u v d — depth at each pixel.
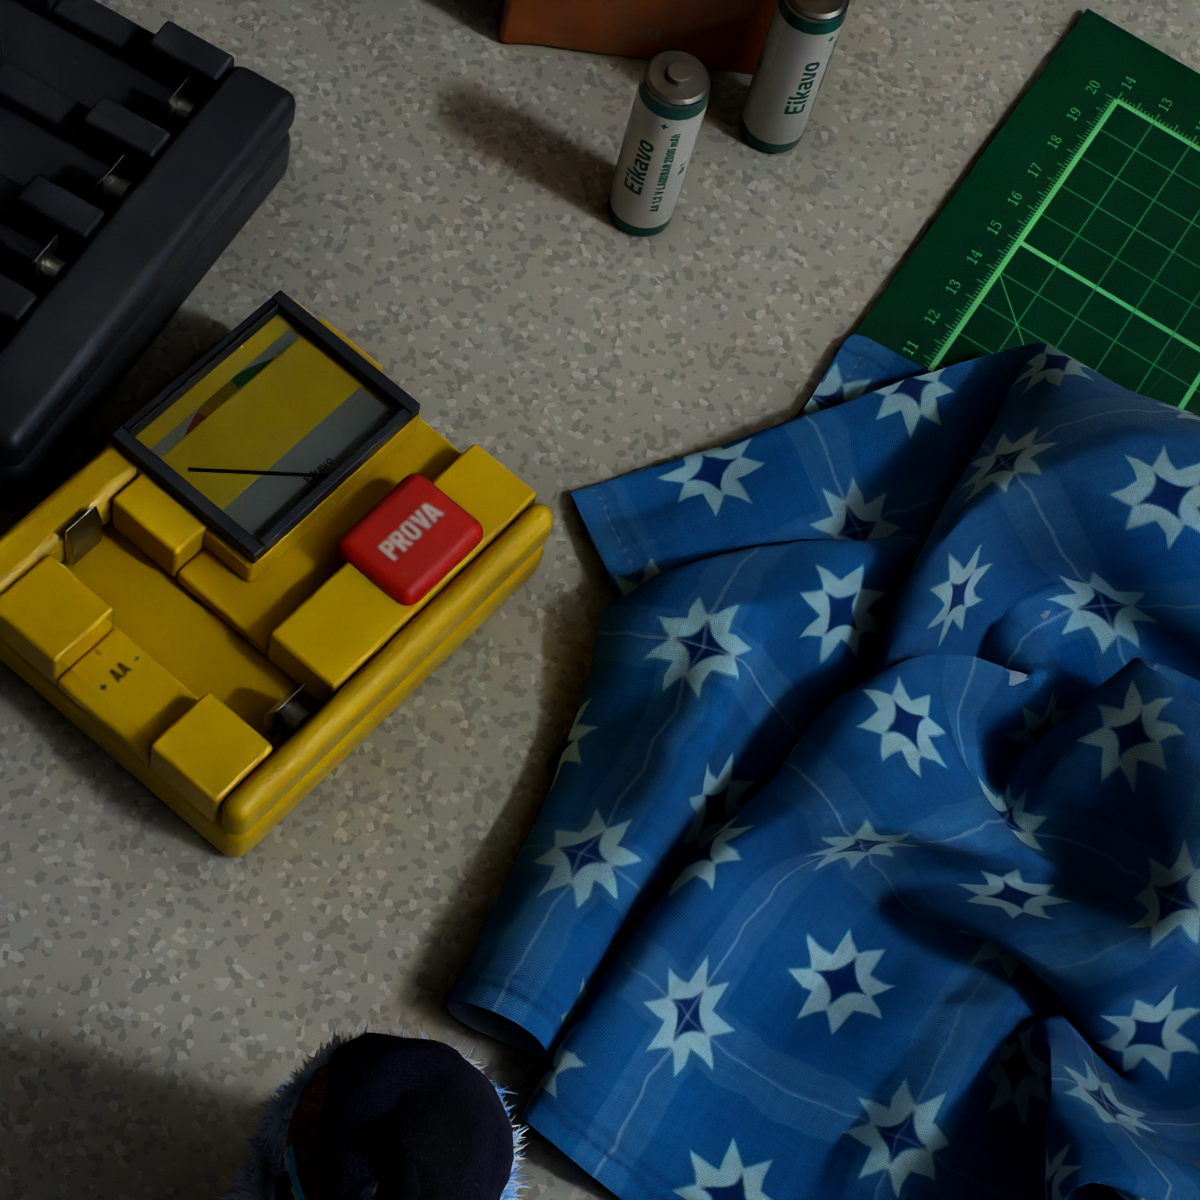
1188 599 0.566
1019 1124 0.537
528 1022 0.515
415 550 0.545
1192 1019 0.536
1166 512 0.560
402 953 0.536
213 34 0.628
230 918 0.534
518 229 0.617
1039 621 0.577
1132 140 0.652
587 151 0.629
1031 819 0.554
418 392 0.594
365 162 0.619
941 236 0.631
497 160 0.624
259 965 0.531
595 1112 0.516
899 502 0.592
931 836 0.530
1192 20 0.675
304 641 0.536
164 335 0.590
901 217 0.635
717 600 0.555
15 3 0.602
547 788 0.557
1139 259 0.637
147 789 0.543
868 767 0.530
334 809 0.548
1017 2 0.669
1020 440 0.570
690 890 0.525
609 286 0.614
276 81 0.625
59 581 0.534
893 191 0.638
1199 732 0.536
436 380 0.596
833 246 0.628
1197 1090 0.535
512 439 0.592
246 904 0.536
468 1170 0.411
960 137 0.648
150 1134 0.513
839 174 0.638
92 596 0.534
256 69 0.625
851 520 0.586
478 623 0.564
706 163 0.633
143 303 0.567
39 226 0.571
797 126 0.629
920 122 0.648
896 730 0.539
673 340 0.610
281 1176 0.455
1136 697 0.544
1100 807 0.544
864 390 0.608
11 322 0.556
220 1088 0.519
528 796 0.555
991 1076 0.539
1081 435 0.564
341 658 0.536
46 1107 0.512
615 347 0.607
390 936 0.538
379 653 0.539
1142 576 0.567
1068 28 0.668
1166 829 0.530
